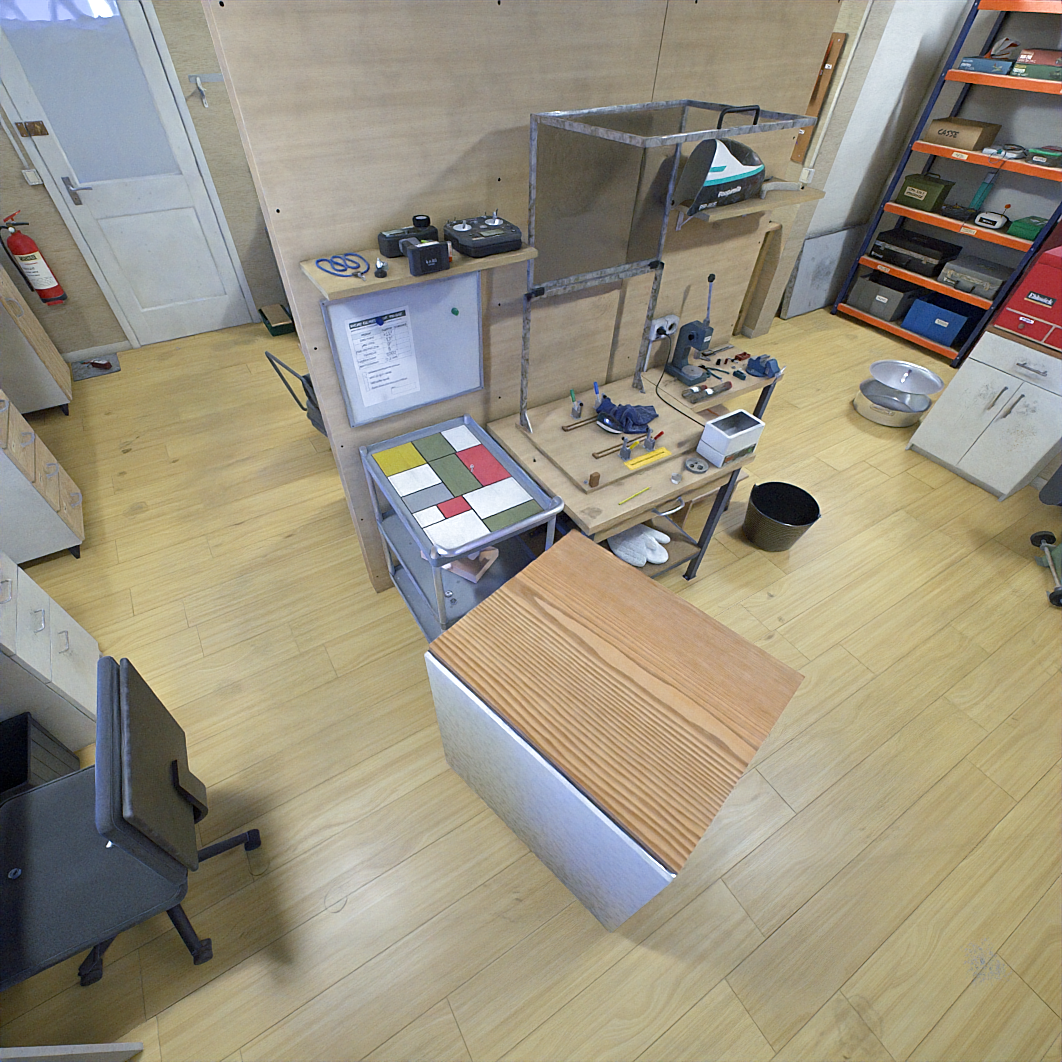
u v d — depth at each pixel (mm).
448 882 1706
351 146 1320
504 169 1544
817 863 1756
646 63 1558
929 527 2840
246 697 2127
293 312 1563
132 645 2282
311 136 1267
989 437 2898
